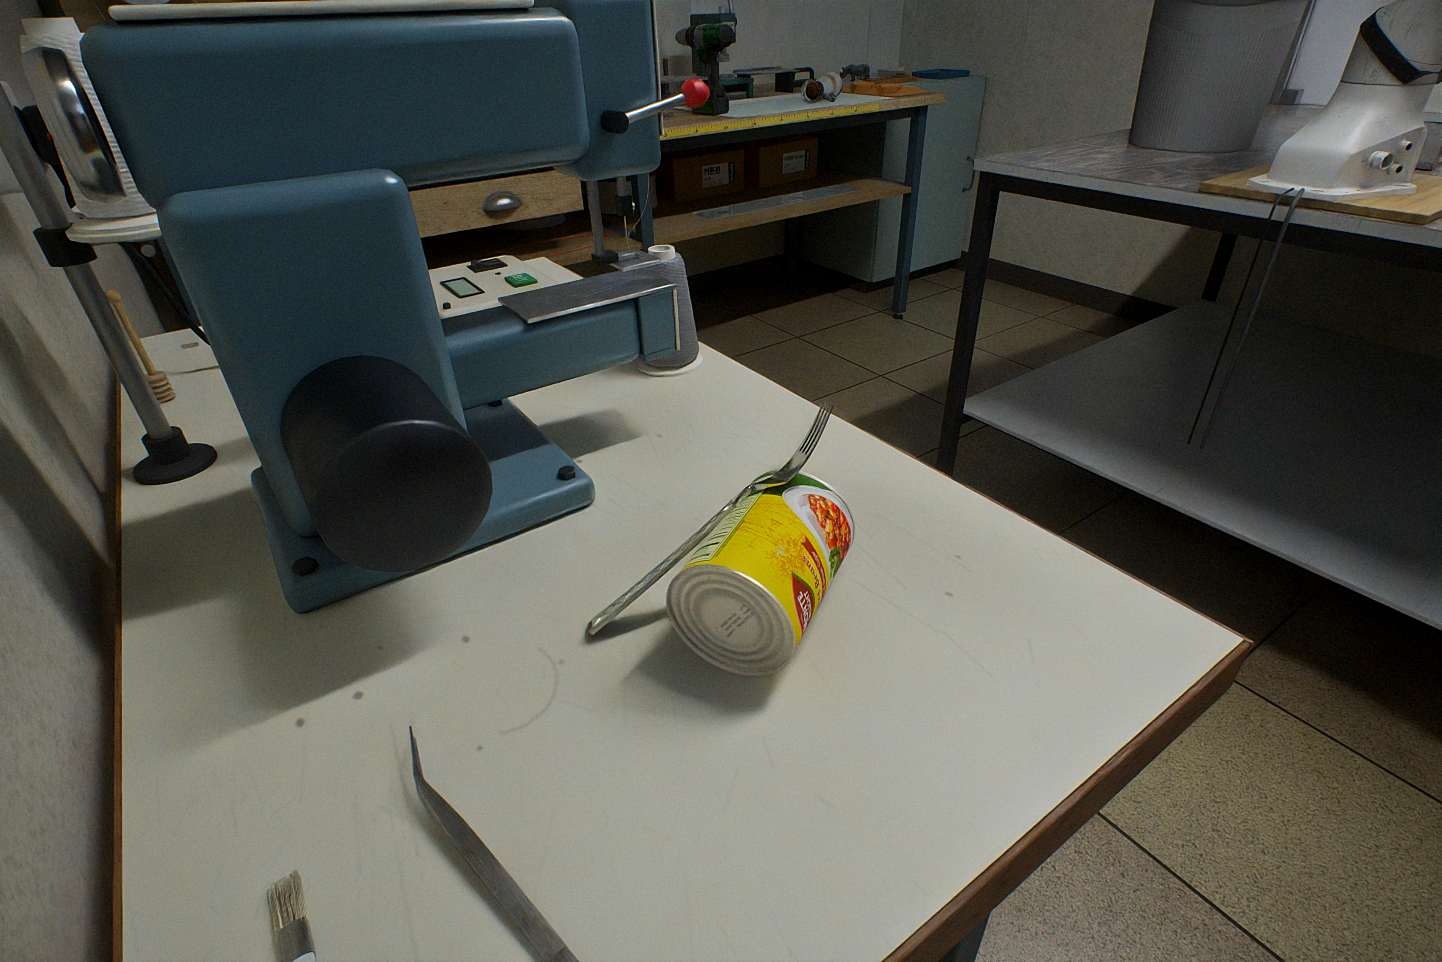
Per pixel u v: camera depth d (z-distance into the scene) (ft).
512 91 1.466
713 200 8.420
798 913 0.986
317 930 0.985
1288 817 3.701
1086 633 1.401
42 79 1.110
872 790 1.136
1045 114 9.392
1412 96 3.416
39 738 1.144
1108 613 1.444
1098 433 5.489
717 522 1.413
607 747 1.216
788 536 1.308
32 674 1.206
